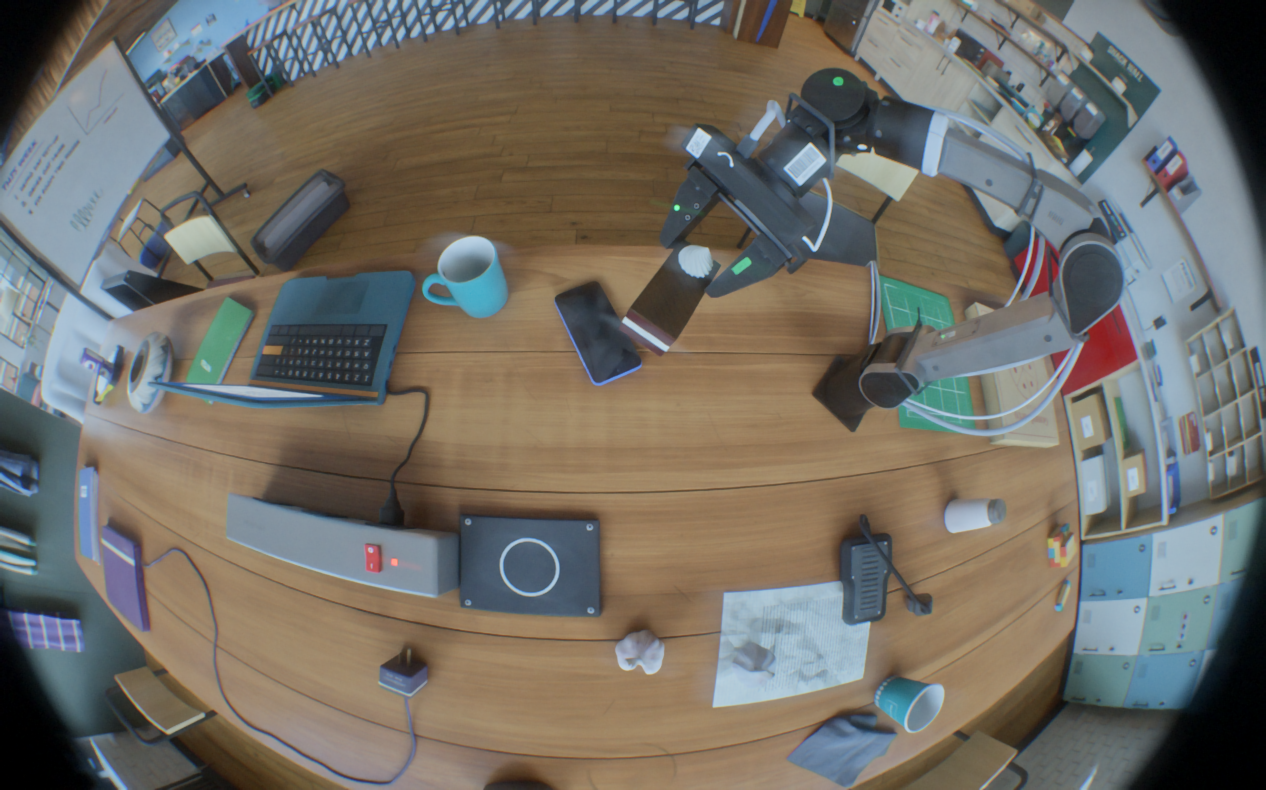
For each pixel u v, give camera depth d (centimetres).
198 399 44.6
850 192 176.8
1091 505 96.0
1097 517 97.6
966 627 36.9
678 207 35.2
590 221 154.6
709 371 51.4
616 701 35.4
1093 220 10.7
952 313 59.0
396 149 174.9
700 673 37.0
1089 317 12.6
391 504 38.2
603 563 42.0
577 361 51.1
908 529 43.9
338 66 239.4
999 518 33.7
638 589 41.0
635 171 168.2
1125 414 88.7
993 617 36.8
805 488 46.1
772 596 40.8
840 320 55.8
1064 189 11.7
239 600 33.3
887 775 69.4
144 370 36.2
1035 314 19.1
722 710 34.9
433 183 162.6
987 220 186.3
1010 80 133.0
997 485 46.2
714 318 54.5
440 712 32.7
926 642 36.8
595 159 170.5
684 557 42.6
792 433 48.8
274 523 32.9
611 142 176.6
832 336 54.6
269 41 169.4
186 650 25.2
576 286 55.3
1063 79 73.0
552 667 36.8
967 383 53.0
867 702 33.9
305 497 41.5
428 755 29.4
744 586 41.4
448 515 42.9
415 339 51.2
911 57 201.5
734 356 52.4
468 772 29.1
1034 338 19.4
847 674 36.0
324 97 214.9
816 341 54.1
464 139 176.6
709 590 41.2
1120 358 80.8
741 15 233.0
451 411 47.7
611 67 213.7
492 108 189.2
